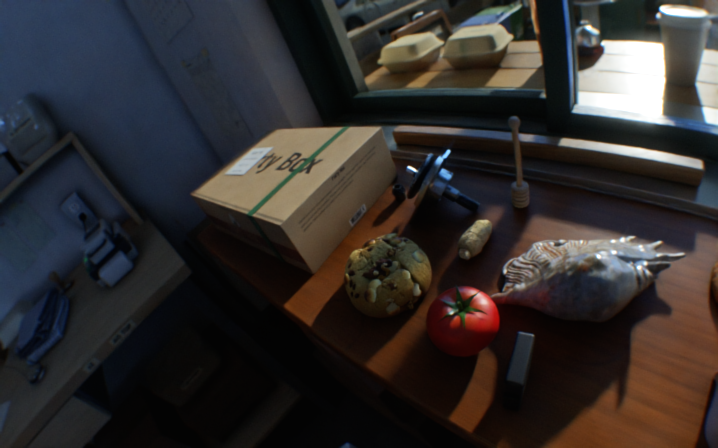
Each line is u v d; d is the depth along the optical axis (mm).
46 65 702
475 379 232
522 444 182
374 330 302
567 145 338
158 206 1086
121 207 991
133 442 783
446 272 321
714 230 214
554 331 232
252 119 780
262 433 944
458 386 233
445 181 353
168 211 1117
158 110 1003
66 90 771
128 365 1100
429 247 355
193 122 1104
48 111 747
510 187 375
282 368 924
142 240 809
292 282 394
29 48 647
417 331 284
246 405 990
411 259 304
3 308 733
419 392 241
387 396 669
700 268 201
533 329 242
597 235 277
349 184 406
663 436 138
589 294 202
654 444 138
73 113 806
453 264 325
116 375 1067
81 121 831
